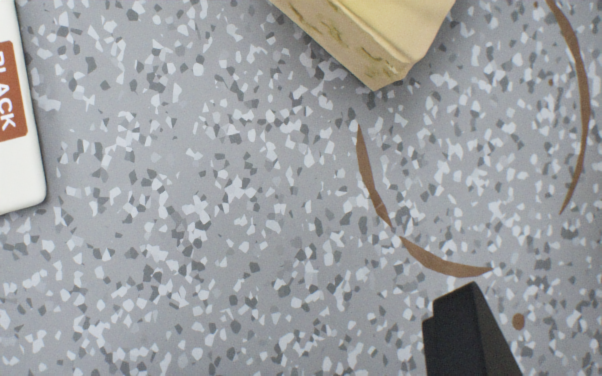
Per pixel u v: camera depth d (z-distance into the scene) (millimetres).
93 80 255
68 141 253
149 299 259
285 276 268
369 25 236
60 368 254
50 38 252
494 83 282
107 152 256
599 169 290
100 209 256
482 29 280
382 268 275
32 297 252
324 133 270
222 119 263
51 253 253
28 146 244
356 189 272
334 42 257
